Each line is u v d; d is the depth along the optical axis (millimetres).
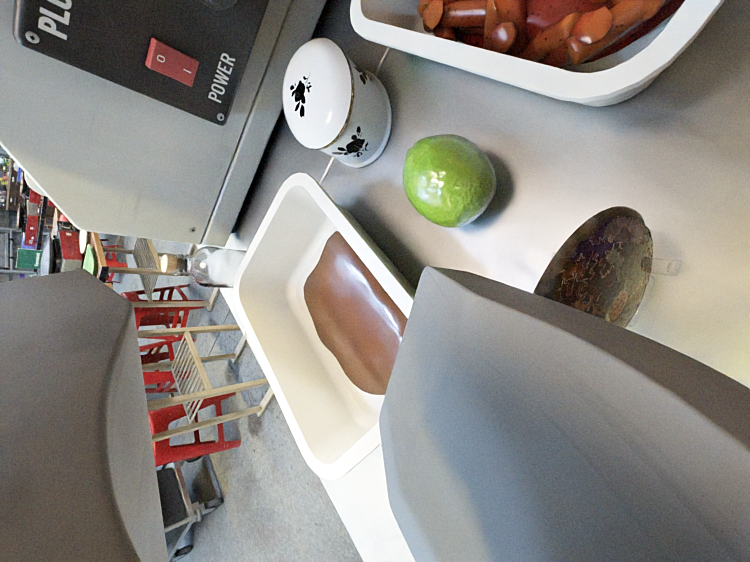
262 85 311
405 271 242
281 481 1742
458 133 219
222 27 241
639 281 127
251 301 303
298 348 288
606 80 125
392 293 186
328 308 289
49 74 228
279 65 307
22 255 1965
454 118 222
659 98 154
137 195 309
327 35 310
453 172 173
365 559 256
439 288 79
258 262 294
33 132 242
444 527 76
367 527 256
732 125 138
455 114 221
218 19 237
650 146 155
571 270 107
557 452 51
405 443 89
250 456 1947
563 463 50
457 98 221
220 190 354
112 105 258
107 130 266
